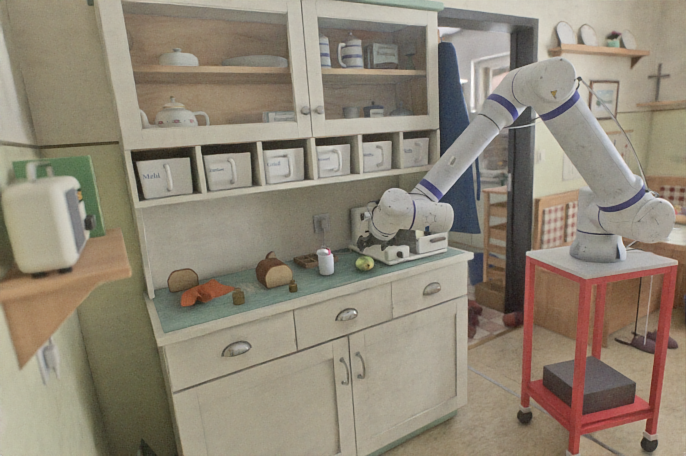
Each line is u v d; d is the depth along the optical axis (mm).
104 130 1489
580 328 1534
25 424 673
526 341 1875
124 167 1462
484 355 2600
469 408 2115
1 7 1201
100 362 1607
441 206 1341
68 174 940
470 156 1443
